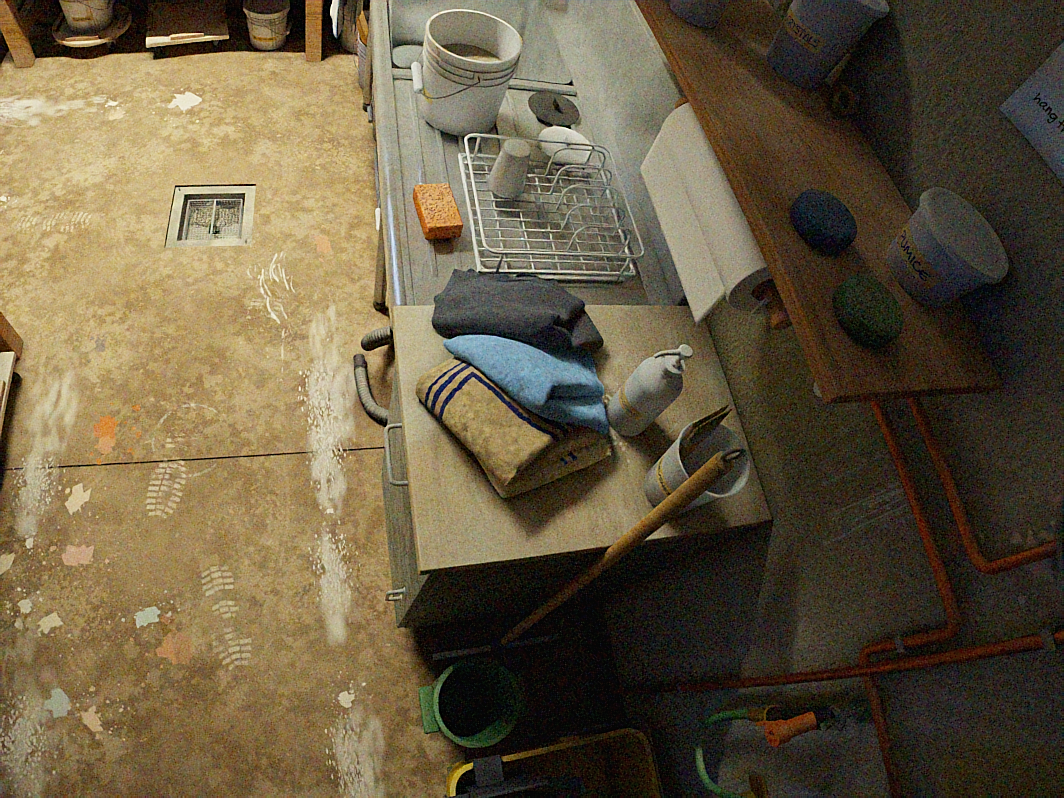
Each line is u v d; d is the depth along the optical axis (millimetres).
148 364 1710
